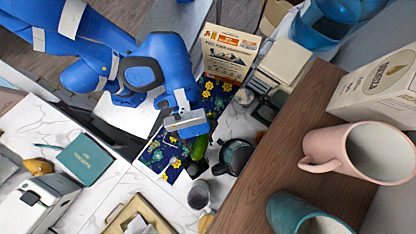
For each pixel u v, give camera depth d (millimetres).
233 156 531
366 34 711
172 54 345
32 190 615
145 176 731
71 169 726
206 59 654
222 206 288
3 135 781
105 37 422
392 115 242
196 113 323
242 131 765
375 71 254
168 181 724
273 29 1378
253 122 773
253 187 288
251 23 1916
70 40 538
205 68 737
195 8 1108
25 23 465
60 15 337
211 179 723
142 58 347
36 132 781
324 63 334
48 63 1846
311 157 272
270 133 307
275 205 251
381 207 271
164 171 724
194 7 1110
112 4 1994
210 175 727
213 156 743
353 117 288
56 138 774
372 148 249
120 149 957
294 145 301
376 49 568
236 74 695
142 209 698
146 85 364
